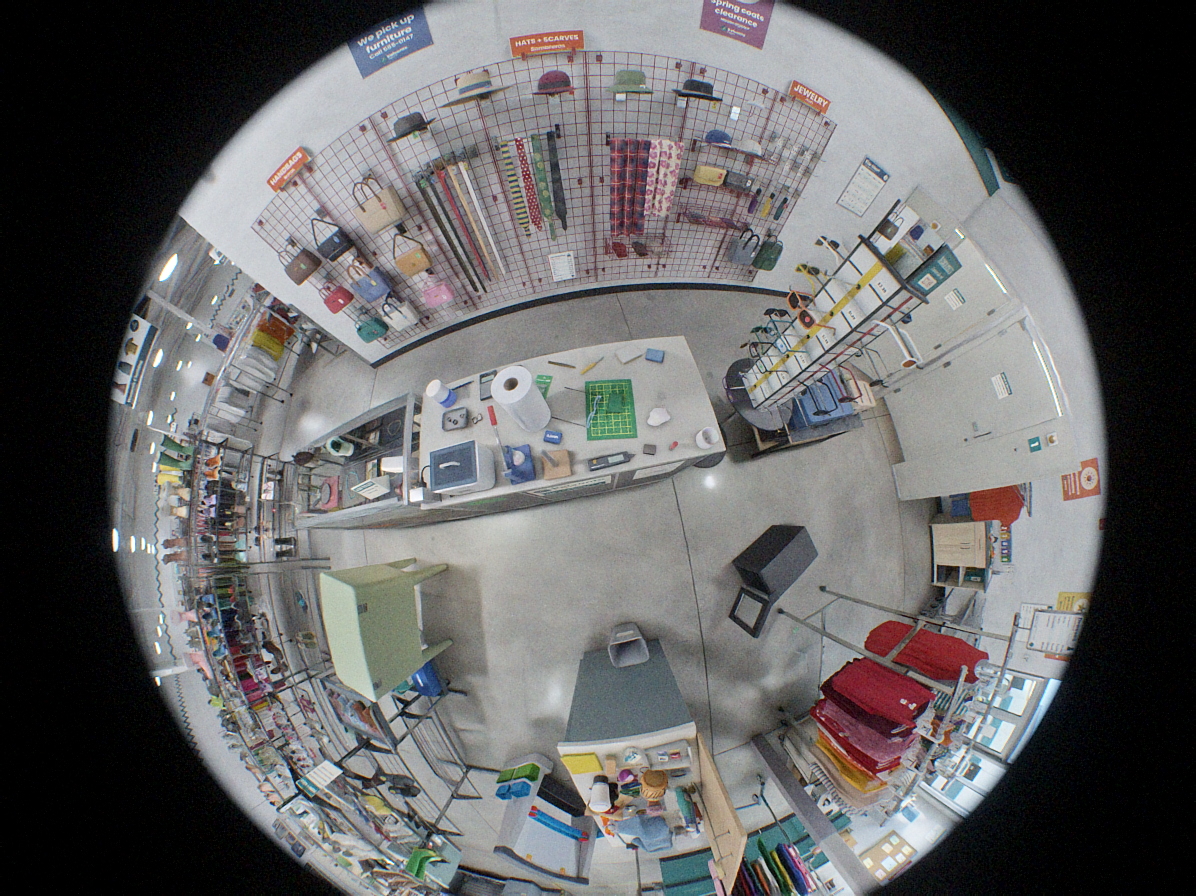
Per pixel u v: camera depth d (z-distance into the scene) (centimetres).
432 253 111.6
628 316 198.6
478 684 135.2
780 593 115.0
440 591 151.4
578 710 83.8
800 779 78.8
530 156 66.3
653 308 201.1
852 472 168.3
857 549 153.1
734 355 190.6
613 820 41.6
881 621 133.8
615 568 156.7
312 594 140.7
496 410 82.2
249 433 193.0
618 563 157.4
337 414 185.8
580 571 156.4
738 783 101.1
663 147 61.8
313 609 136.6
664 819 41.9
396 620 93.5
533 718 129.5
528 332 195.9
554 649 144.3
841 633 136.7
